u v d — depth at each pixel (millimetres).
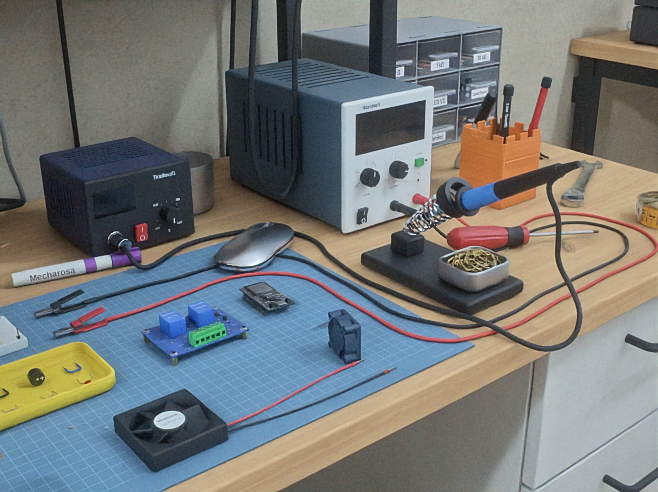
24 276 827
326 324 751
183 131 1181
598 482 964
